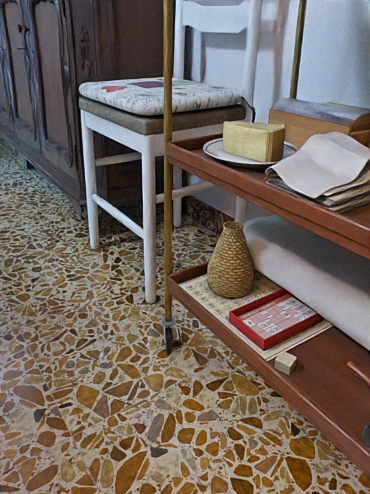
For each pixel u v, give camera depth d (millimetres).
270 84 1341
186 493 771
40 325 1182
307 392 741
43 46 1699
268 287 1022
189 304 947
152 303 1275
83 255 1532
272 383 765
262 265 981
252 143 846
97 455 835
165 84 880
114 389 981
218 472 807
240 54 1426
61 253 1543
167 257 1014
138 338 1138
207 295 989
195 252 1561
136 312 1238
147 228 1185
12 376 1015
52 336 1142
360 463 633
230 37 1451
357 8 1066
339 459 836
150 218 1175
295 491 778
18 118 2220
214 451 845
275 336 833
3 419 908
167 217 979
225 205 1642
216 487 781
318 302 852
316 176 677
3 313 1228
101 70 1467
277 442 865
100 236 1667
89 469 809
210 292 1001
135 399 956
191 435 876
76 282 1375
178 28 1488
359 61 1085
